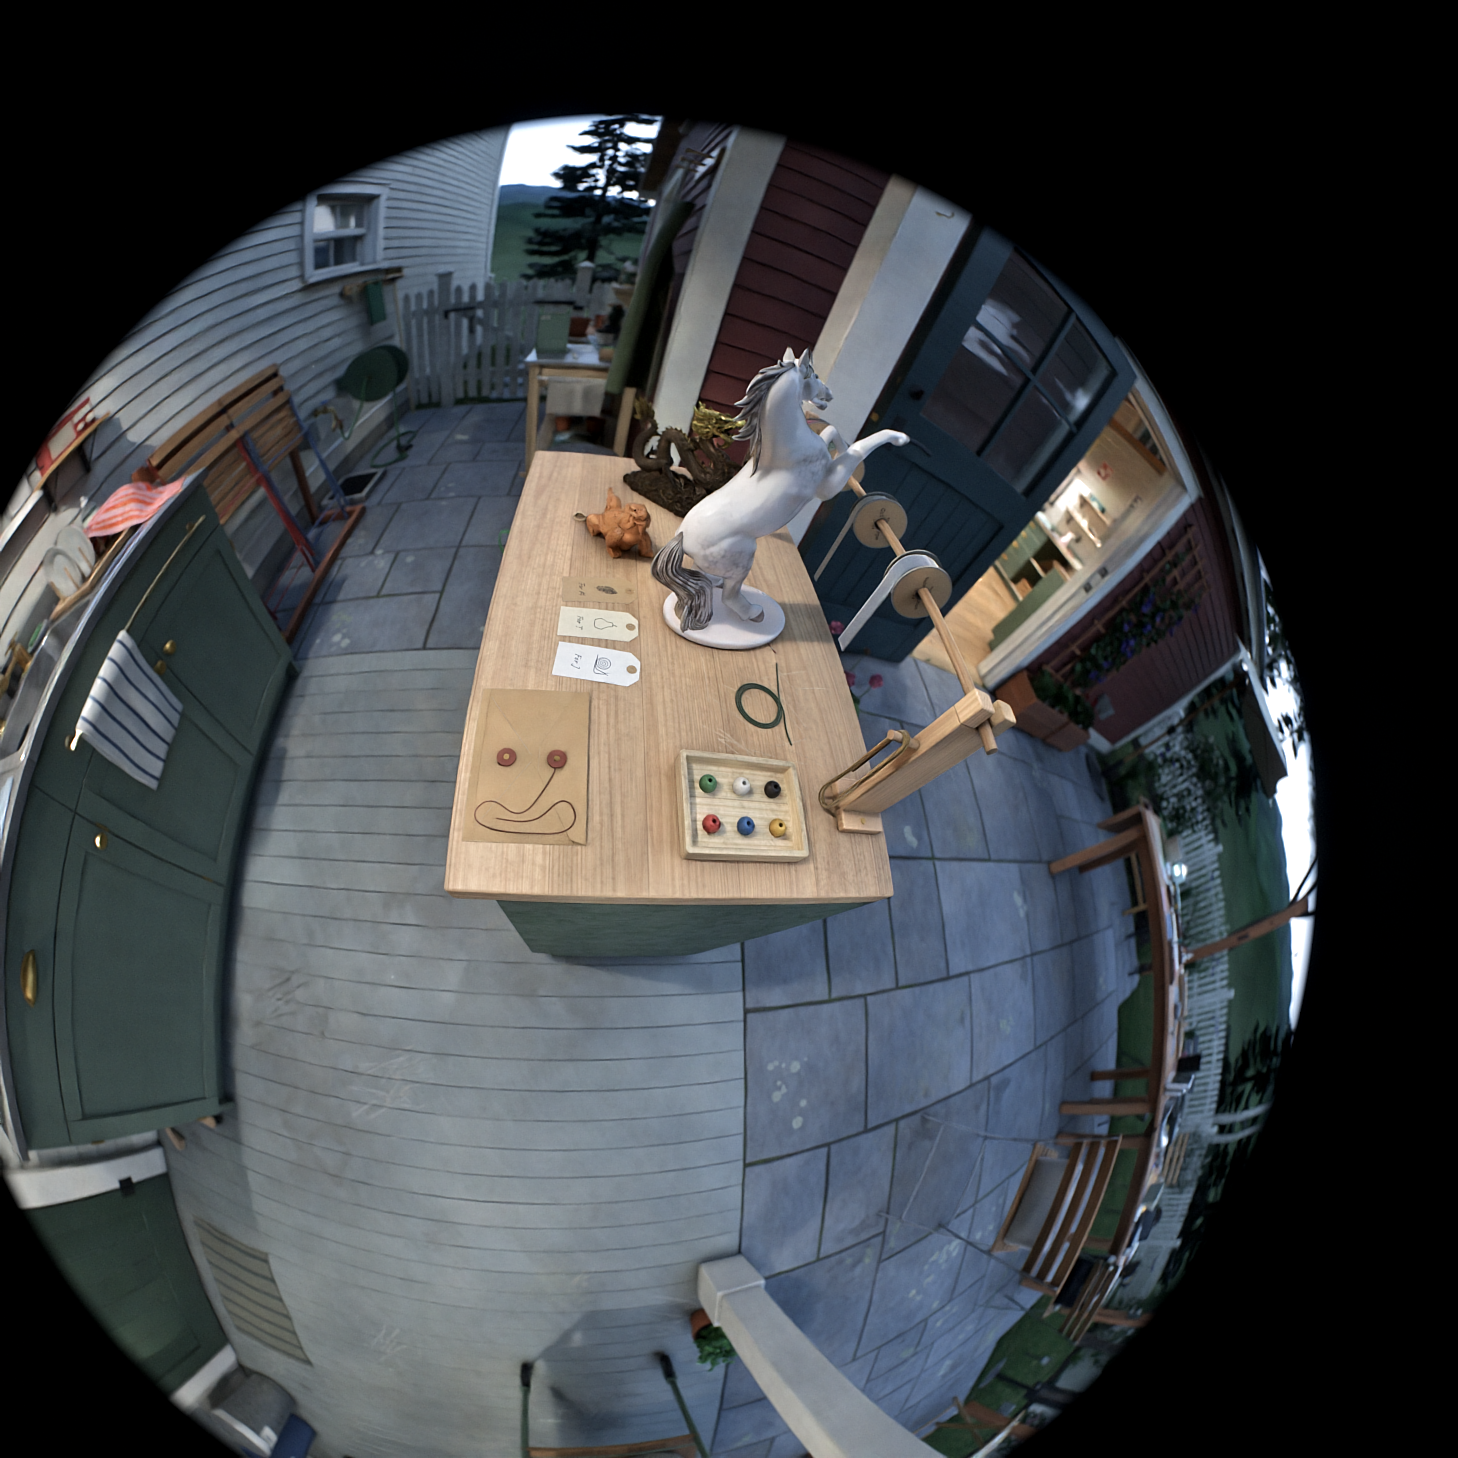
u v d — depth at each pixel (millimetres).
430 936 1082
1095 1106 954
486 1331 722
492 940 1108
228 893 973
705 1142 1027
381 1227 793
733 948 1206
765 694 476
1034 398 365
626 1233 912
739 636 484
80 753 328
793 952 1231
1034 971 1391
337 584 1386
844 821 429
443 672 1324
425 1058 984
